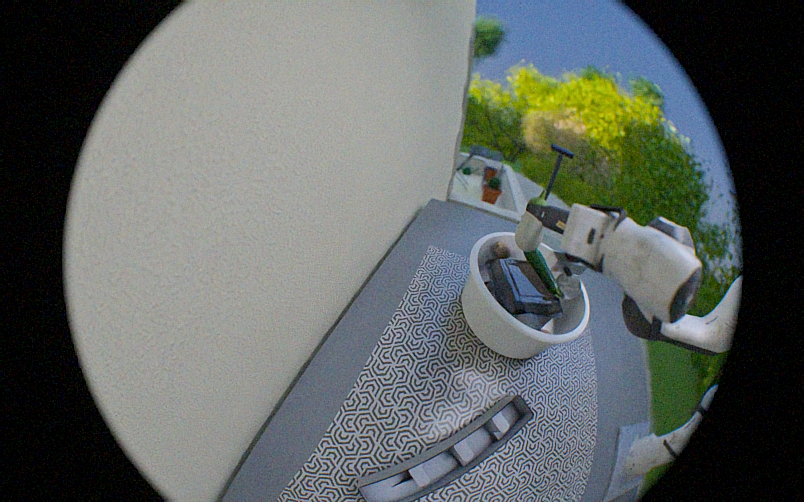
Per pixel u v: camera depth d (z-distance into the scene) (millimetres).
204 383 153
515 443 256
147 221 72
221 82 84
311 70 183
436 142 981
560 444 218
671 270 53
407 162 695
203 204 140
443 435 294
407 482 196
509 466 213
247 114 143
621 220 128
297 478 178
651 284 77
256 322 268
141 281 71
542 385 359
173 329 114
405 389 376
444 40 513
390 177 606
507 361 424
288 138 222
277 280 301
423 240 787
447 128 1122
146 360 61
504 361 425
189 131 85
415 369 414
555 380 362
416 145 717
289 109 195
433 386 383
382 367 414
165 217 94
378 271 646
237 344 228
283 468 187
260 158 194
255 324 266
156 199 77
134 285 61
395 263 679
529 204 356
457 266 685
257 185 208
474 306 460
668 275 56
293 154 245
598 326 475
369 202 537
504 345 401
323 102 243
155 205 78
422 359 434
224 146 137
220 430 157
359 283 650
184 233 124
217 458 116
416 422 318
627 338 404
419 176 897
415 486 189
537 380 372
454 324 511
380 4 164
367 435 289
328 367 399
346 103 291
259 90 136
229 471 127
